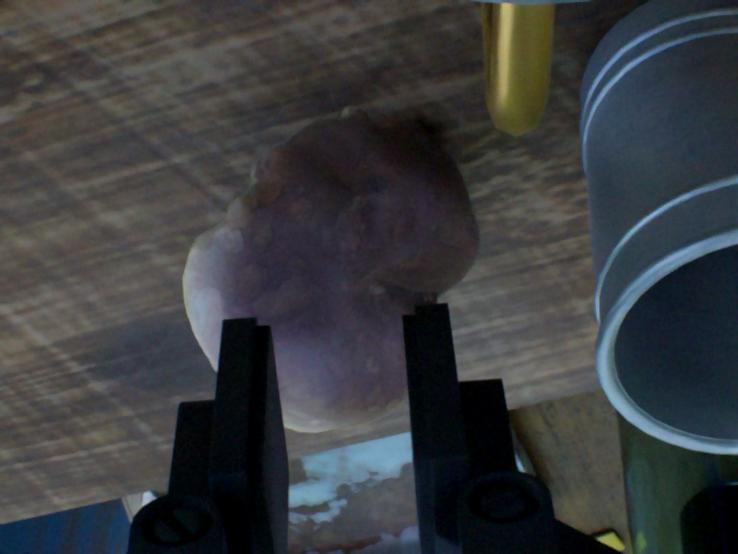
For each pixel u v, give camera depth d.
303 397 0.264
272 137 0.281
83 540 0.720
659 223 0.221
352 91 0.273
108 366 0.328
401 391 0.273
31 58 0.268
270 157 0.260
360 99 0.274
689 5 0.249
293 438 0.345
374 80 0.271
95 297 0.313
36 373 0.331
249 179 0.288
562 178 0.287
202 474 0.210
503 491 0.195
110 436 0.346
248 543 0.197
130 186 0.290
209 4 0.259
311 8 0.259
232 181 0.289
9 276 0.309
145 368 0.329
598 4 0.258
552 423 0.693
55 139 0.282
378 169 0.263
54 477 0.358
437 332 0.222
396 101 0.274
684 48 0.242
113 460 0.353
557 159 0.283
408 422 0.340
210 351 0.260
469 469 0.207
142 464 0.354
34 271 0.307
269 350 0.225
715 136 0.226
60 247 0.302
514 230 0.297
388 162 0.265
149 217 0.296
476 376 0.329
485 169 0.285
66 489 0.362
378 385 0.269
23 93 0.274
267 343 0.225
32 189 0.291
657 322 0.258
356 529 0.749
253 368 0.219
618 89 0.248
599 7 0.258
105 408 0.339
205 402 0.225
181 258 0.304
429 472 0.200
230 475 0.197
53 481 0.360
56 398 0.337
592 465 0.715
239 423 0.206
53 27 0.263
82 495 0.363
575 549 0.192
